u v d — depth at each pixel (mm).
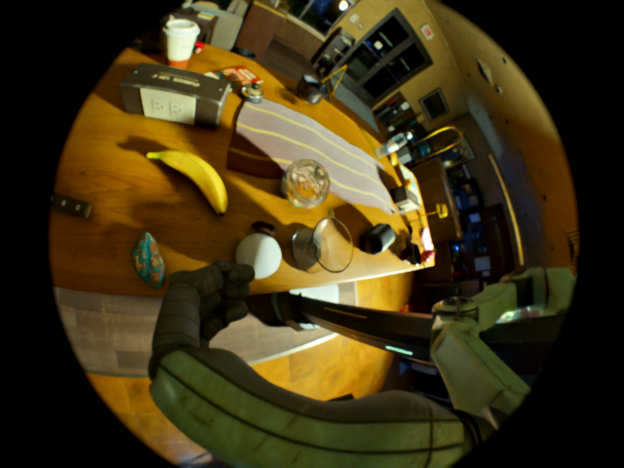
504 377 56
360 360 1624
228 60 326
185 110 211
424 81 2741
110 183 150
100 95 107
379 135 3617
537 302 216
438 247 2893
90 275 115
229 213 279
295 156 408
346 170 546
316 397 1185
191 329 55
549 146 636
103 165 139
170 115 209
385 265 581
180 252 216
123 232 162
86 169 116
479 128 3065
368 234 475
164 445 350
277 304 1023
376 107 3833
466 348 114
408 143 4281
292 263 341
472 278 3387
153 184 200
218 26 807
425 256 794
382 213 652
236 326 980
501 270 2742
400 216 782
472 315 205
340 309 709
